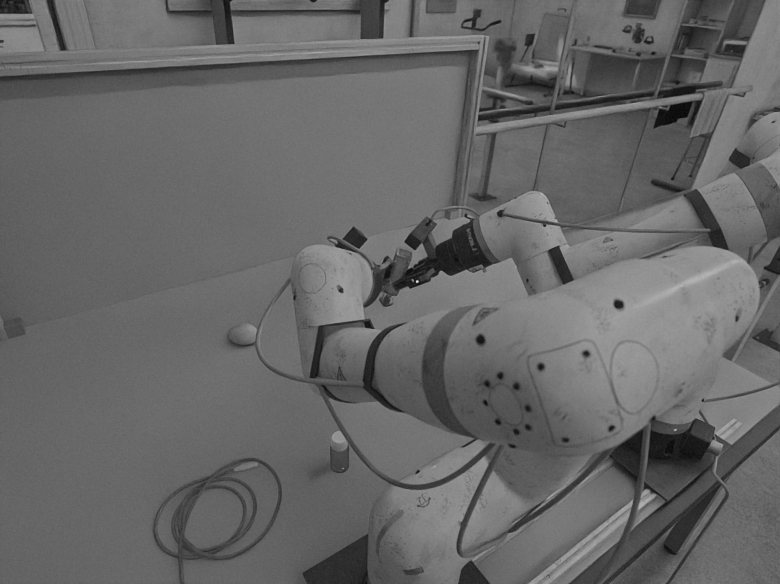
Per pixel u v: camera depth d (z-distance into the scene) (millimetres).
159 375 1226
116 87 1222
